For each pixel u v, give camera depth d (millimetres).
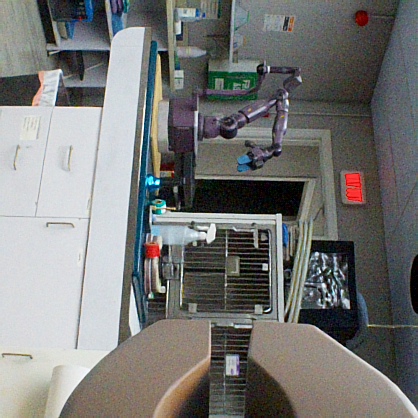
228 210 9595
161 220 5031
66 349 2683
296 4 5571
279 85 6383
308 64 6143
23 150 3137
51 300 2808
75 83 5842
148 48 3391
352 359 160
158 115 3407
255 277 5610
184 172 5453
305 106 6515
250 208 9611
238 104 6521
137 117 3201
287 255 4996
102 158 3103
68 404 137
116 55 3374
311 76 6270
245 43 5954
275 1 5552
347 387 146
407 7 5290
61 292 2824
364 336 5027
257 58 6101
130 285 2825
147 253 2977
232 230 5081
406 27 5325
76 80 5857
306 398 141
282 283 4793
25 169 3091
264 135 6360
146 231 3104
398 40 5567
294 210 9600
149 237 3095
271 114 6471
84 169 3091
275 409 149
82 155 3125
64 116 3223
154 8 5619
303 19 5703
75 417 133
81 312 2773
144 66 3339
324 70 6199
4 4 4293
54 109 3241
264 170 7494
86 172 3084
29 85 3431
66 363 2657
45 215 2985
